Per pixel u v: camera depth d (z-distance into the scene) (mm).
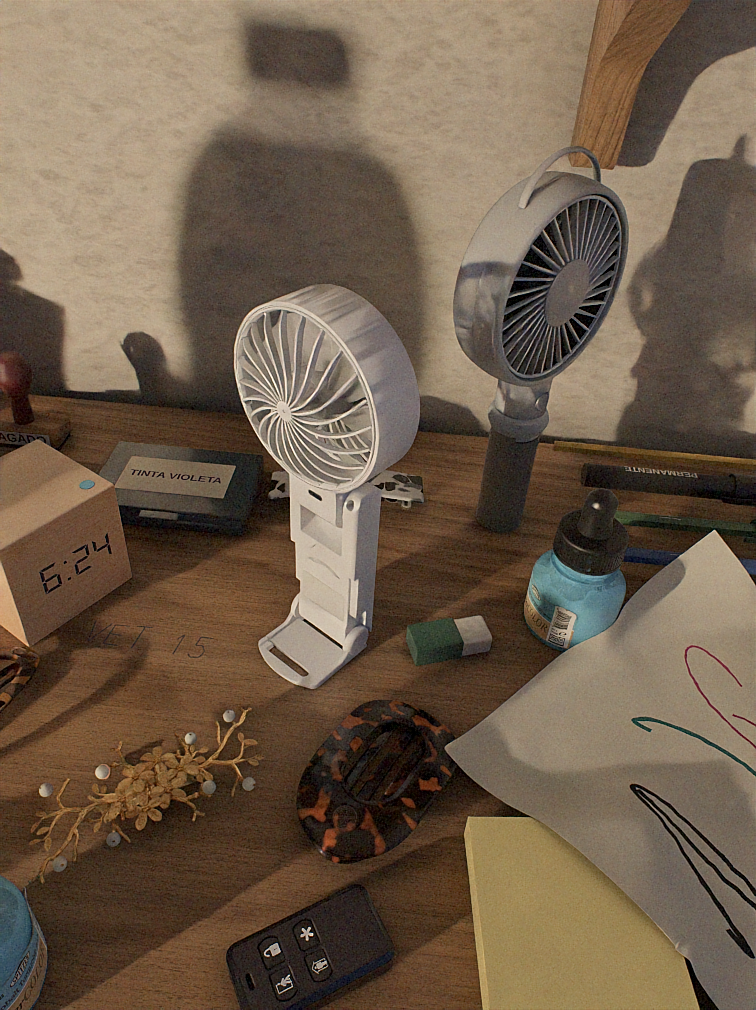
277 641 417
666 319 539
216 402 613
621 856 318
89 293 565
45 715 376
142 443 530
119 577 442
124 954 295
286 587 452
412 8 439
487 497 490
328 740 360
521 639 431
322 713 386
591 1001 279
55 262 552
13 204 529
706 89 451
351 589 386
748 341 544
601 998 280
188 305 564
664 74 449
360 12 443
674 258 513
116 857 324
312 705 389
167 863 323
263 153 495
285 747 369
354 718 373
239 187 509
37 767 354
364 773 361
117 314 573
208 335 578
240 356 334
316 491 354
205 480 501
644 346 553
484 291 374
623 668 418
